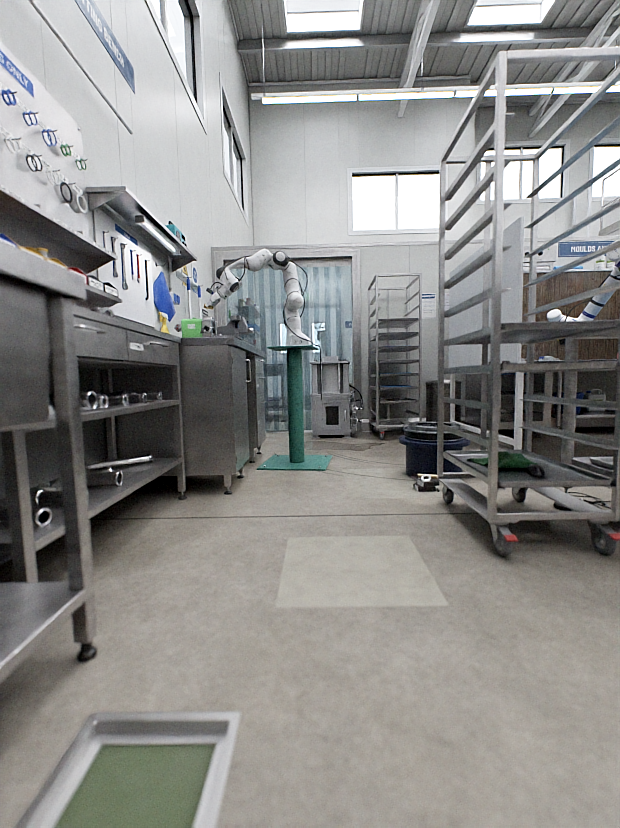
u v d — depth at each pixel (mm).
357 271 4608
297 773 647
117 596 1196
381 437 4027
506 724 729
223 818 583
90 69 2169
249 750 689
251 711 770
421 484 2230
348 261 4686
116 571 1355
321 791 618
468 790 614
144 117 2855
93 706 790
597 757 662
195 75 4345
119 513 1959
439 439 1966
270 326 7946
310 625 1035
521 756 667
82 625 909
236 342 2200
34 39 1733
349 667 881
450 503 2001
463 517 1799
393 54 6958
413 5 6014
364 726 731
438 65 7226
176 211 3480
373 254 4599
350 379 8018
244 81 7165
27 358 766
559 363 1344
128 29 2632
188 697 807
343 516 1846
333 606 1118
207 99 4593
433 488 2214
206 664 900
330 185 7679
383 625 1028
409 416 4769
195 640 985
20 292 746
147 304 2814
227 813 589
